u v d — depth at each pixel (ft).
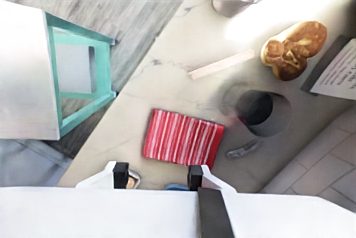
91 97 4.270
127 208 0.316
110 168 0.479
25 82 2.003
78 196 0.334
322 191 1.810
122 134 2.121
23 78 1.992
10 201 0.319
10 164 4.246
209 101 2.041
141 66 1.920
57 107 2.166
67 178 2.258
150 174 2.274
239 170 2.291
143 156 2.129
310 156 2.102
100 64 4.034
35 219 0.287
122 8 4.386
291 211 0.332
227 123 2.118
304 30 1.686
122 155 2.194
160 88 1.987
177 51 1.890
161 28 4.527
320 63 1.961
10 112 2.089
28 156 4.669
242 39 1.875
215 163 2.256
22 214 0.295
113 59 4.695
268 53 1.777
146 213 0.308
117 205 0.320
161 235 0.272
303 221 0.314
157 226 0.286
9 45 1.904
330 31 1.882
